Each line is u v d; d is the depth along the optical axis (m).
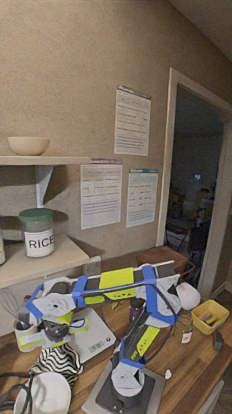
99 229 0.847
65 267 0.527
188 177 5.644
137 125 0.845
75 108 0.655
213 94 1.165
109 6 0.631
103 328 0.719
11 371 0.539
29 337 0.433
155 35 0.792
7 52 0.487
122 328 0.743
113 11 0.646
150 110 0.876
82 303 0.370
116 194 0.860
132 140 0.847
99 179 0.787
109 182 0.822
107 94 0.719
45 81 0.571
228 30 0.944
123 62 0.727
